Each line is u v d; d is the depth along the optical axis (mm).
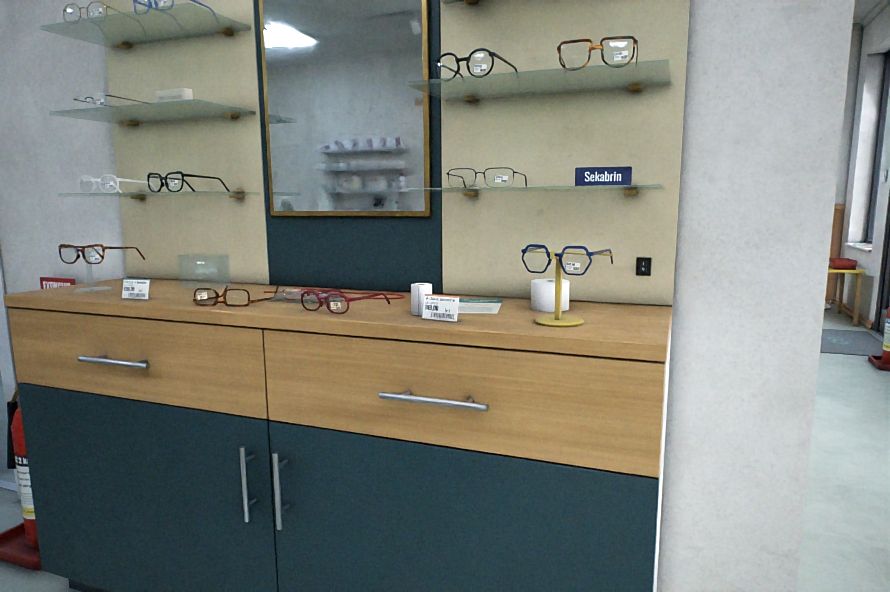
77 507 1479
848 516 1991
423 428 1092
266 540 1272
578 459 995
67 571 1533
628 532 984
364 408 1131
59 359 1417
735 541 1276
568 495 1011
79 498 1471
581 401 977
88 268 1843
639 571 987
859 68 5623
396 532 1149
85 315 1362
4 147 1892
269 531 1265
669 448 1295
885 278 4634
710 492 1279
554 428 1001
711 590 1311
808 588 1625
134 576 1443
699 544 1305
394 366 1093
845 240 5758
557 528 1028
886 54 5327
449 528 1105
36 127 1828
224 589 1340
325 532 1211
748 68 1131
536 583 1059
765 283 1178
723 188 1178
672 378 1270
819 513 2011
